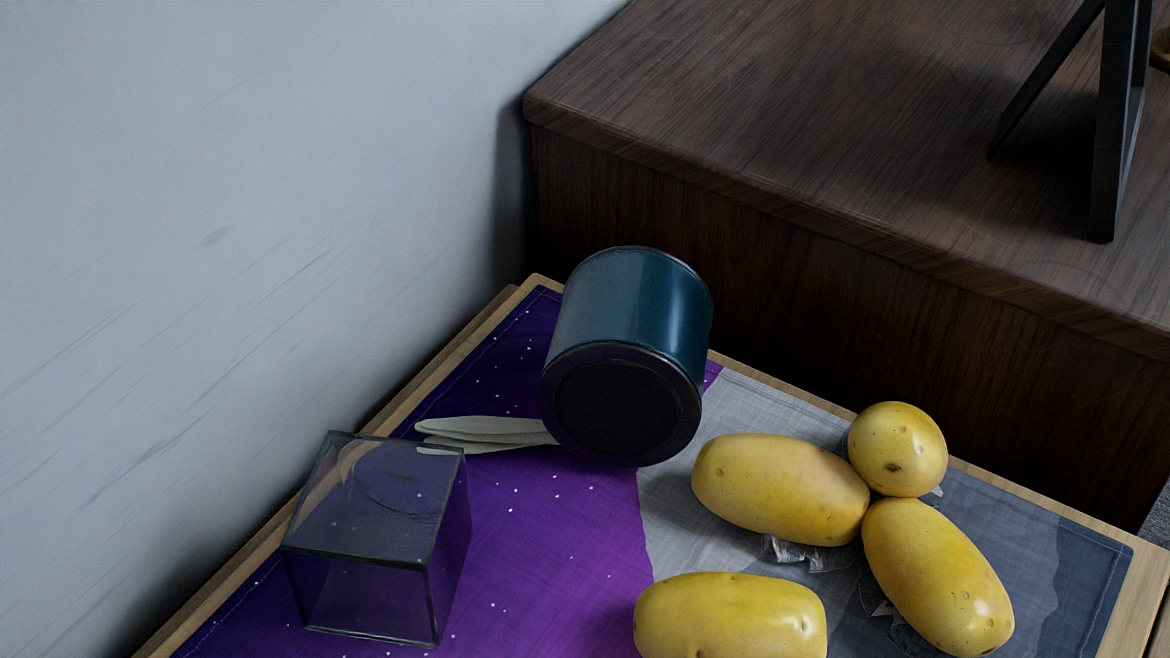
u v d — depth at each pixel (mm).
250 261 665
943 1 899
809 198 732
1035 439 762
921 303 745
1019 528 694
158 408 647
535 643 640
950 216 718
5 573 597
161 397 645
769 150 765
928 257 705
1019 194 733
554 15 846
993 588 609
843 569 673
